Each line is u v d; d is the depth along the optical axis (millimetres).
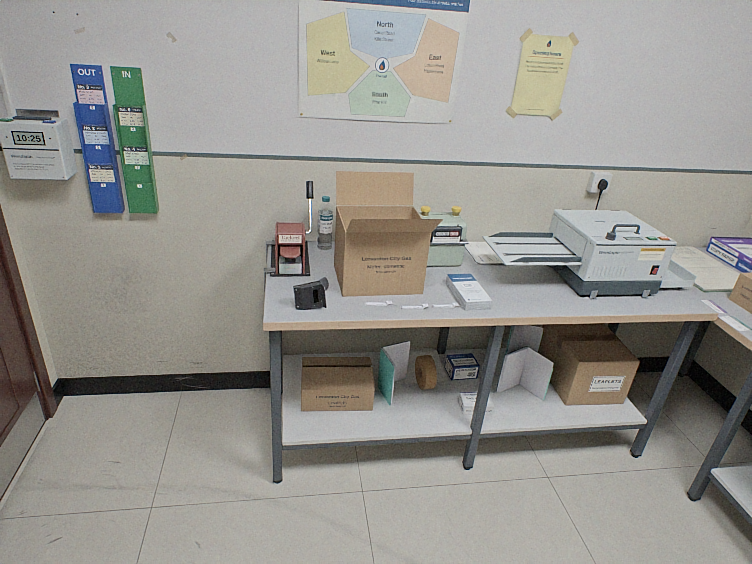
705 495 2166
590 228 1944
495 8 1904
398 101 2007
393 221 1624
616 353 2239
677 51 2083
